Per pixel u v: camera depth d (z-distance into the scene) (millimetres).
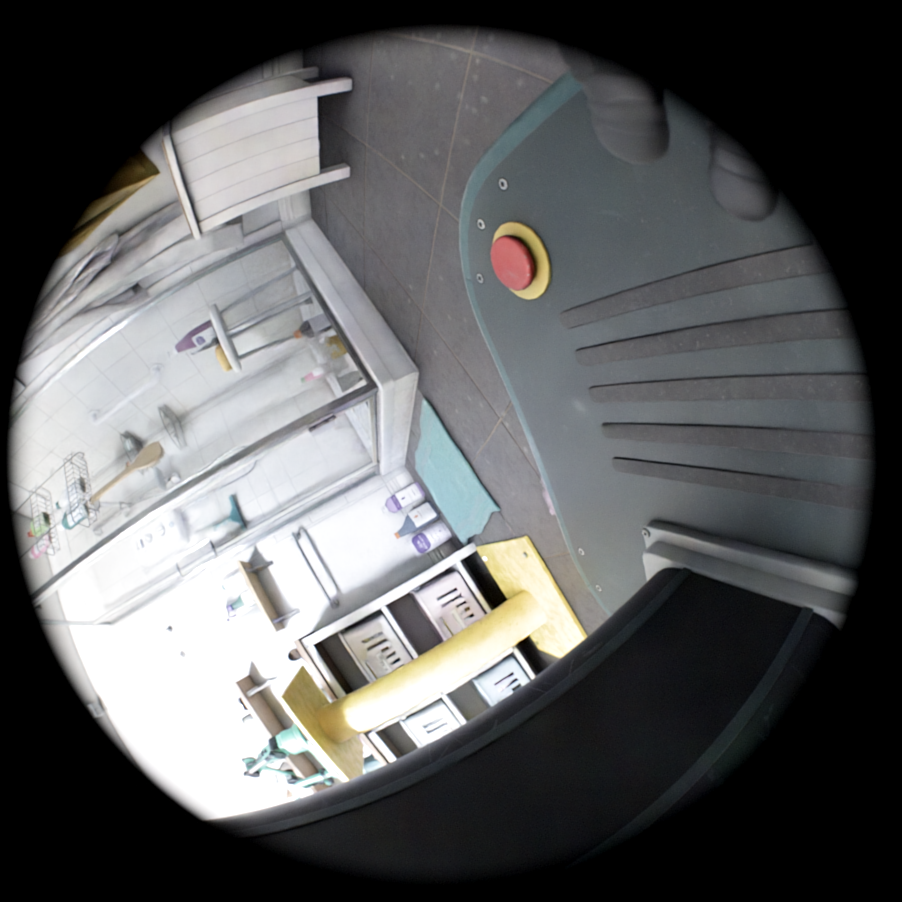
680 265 117
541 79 277
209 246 1020
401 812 104
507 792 101
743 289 97
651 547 198
